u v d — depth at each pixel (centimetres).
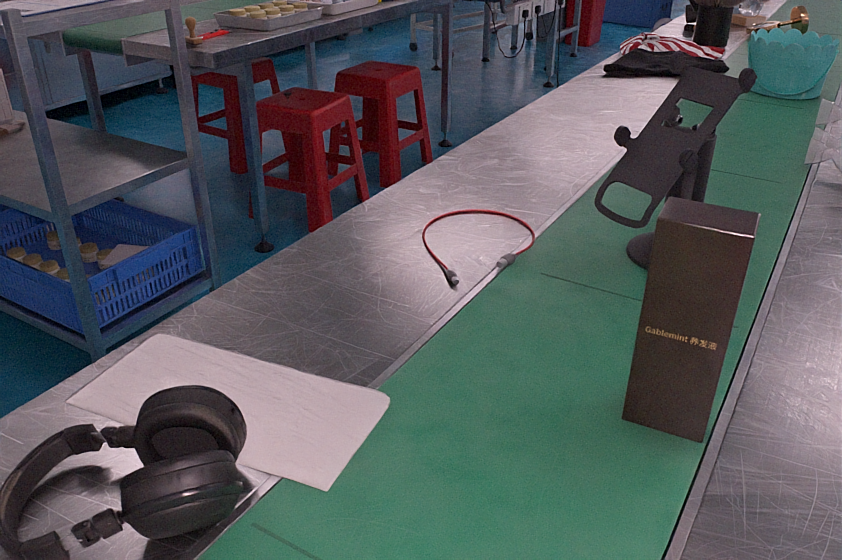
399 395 71.5
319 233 103.5
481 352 77.9
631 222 85.1
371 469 62.7
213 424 57.5
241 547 55.4
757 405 70.4
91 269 221.9
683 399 64.2
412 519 57.9
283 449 64.9
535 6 398.8
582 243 100.5
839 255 98.0
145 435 57.9
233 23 236.4
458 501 59.5
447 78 349.0
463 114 413.4
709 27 211.6
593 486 61.0
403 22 661.4
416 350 78.4
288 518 57.9
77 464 63.2
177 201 305.6
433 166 126.7
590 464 63.2
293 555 54.7
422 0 291.5
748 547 55.5
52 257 228.7
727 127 146.1
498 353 77.7
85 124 398.6
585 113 154.4
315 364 76.3
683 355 62.3
